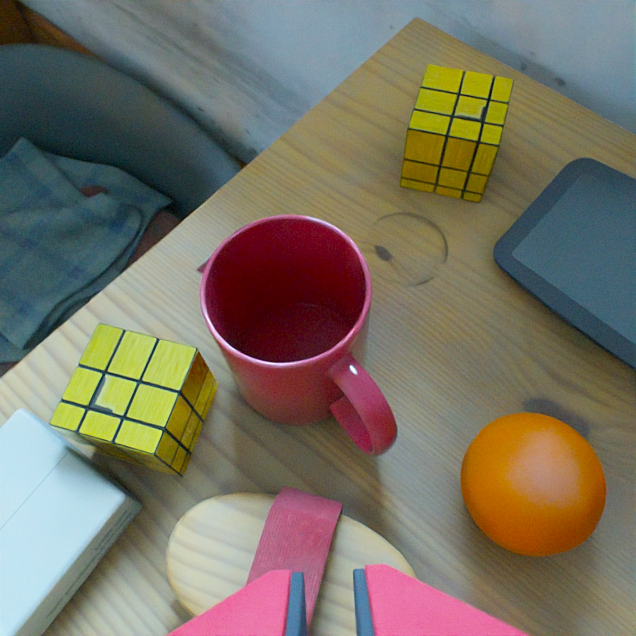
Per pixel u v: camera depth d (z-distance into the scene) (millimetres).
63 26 1152
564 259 359
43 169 1127
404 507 323
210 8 749
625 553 309
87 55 1035
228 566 277
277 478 332
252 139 926
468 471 287
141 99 1001
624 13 401
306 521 264
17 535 290
